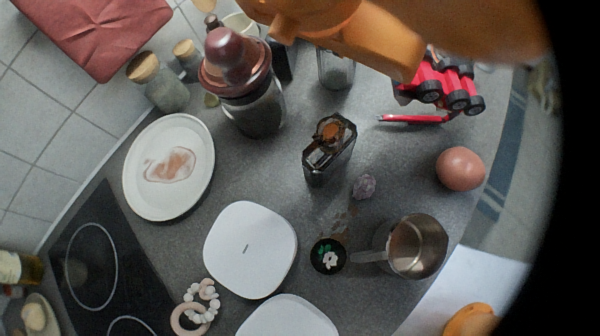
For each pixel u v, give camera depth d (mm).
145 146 453
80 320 314
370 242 256
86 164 457
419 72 211
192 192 370
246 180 355
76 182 458
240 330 225
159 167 416
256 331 218
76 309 328
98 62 306
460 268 245
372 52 148
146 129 454
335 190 304
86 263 371
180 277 315
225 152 391
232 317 265
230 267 265
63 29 245
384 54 143
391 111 324
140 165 435
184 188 379
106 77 327
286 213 312
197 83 494
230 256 271
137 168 434
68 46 262
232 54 135
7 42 235
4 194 327
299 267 273
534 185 644
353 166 309
